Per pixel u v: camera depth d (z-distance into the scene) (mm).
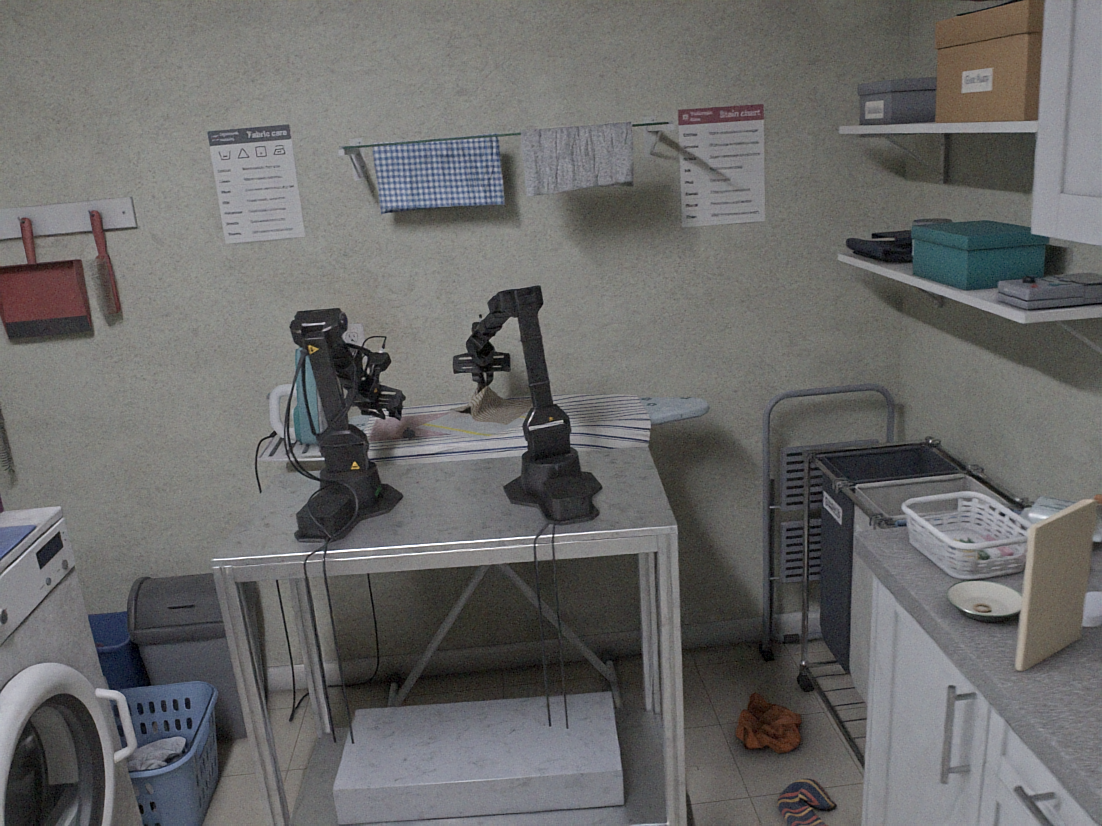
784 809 2193
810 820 2158
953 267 1867
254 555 1789
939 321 2471
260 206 2471
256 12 2335
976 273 1822
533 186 2223
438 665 2909
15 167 2397
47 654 1716
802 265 2636
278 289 2544
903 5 2449
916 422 2669
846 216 2605
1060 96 1369
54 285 2468
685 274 2619
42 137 2381
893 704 1635
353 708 2773
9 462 2564
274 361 2602
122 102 2372
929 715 1487
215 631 2519
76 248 2470
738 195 2560
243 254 2509
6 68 2325
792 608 2961
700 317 2658
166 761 2470
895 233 2316
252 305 2551
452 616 2584
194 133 2409
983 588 1373
